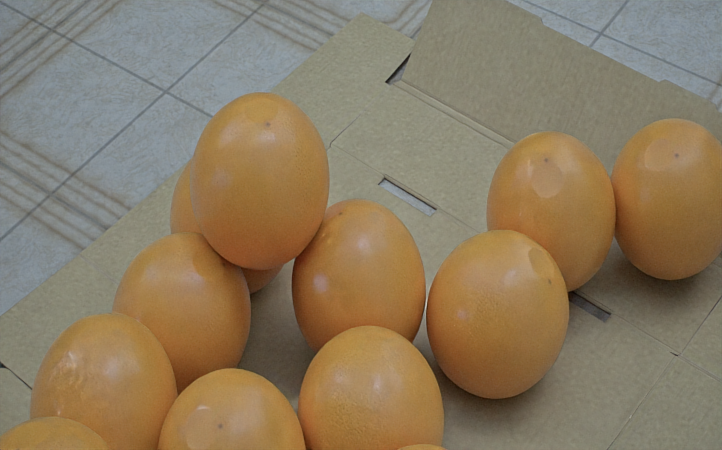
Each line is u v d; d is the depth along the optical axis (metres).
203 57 1.023
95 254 0.880
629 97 0.906
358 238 0.757
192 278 0.750
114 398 0.690
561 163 0.794
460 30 0.972
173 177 0.928
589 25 1.042
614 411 0.788
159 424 0.705
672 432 0.777
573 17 1.049
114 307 0.771
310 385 0.718
